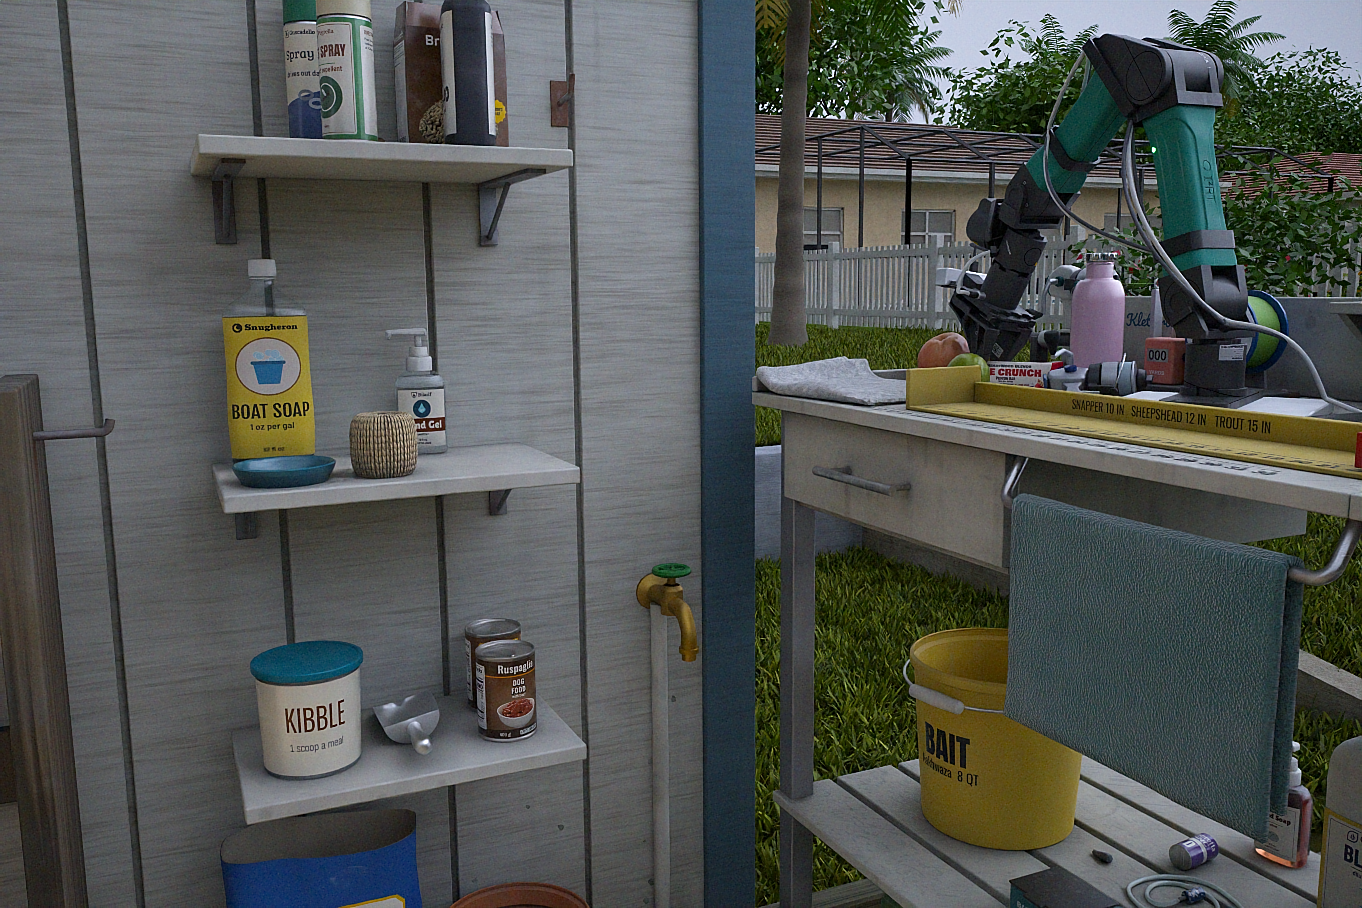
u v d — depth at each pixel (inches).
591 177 61.76
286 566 58.11
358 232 57.04
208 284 54.46
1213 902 54.55
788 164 445.73
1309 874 57.23
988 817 59.78
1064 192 58.53
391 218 57.62
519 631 59.89
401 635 60.70
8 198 50.57
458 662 62.24
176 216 53.49
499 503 61.04
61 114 51.00
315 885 54.68
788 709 65.76
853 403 57.55
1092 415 49.05
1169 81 49.89
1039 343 70.22
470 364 60.32
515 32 59.00
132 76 51.97
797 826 66.57
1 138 50.16
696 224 64.73
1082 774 69.09
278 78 54.55
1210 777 36.73
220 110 53.68
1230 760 36.00
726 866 70.65
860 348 425.05
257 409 53.02
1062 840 60.97
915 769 70.03
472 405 60.66
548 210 60.99
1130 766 39.89
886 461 54.42
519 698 55.48
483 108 50.03
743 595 68.56
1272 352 56.99
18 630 44.59
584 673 65.96
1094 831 62.16
